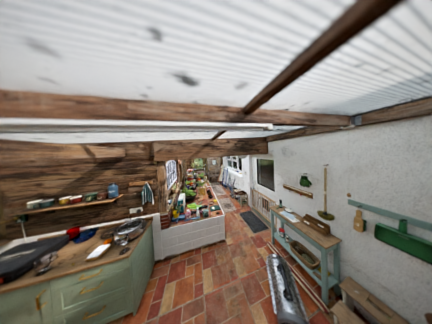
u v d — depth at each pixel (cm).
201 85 32.3
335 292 101.9
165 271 125.1
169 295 103.7
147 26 16.8
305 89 38.9
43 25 15.7
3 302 67.2
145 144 131.2
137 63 23.2
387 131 71.7
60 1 13.5
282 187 162.7
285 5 15.5
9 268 70.8
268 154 189.6
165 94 35.6
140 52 20.8
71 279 76.6
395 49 24.6
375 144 76.8
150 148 133.1
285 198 158.3
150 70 25.3
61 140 93.4
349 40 18.3
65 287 75.7
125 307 88.1
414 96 53.5
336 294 101.1
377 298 78.6
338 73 31.5
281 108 56.3
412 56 27.1
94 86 29.3
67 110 31.2
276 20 17.3
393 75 34.6
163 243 140.6
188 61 23.6
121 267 86.2
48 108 30.0
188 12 15.5
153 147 134.2
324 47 19.4
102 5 14.1
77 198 103.0
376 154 76.6
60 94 30.8
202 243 157.8
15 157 47.7
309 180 123.2
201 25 17.2
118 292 85.7
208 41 19.7
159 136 108.8
